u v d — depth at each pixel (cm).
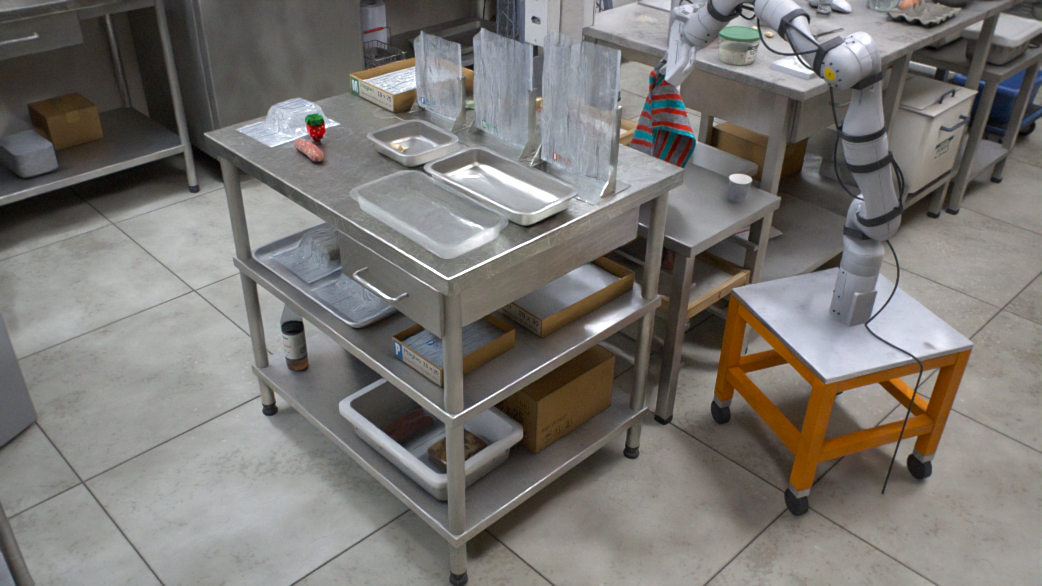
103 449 249.8
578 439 230.8
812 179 351.9
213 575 214.3
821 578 216.2
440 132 210.7
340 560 218.6
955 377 225.4
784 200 336.5
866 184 204.0
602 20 287.3
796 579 215.8
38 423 258.4
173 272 327.8
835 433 259.7
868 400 272.4
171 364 282.2
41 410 263.1
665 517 231.8
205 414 262.7
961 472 247.1
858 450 227.6
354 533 225.8
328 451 250.4
